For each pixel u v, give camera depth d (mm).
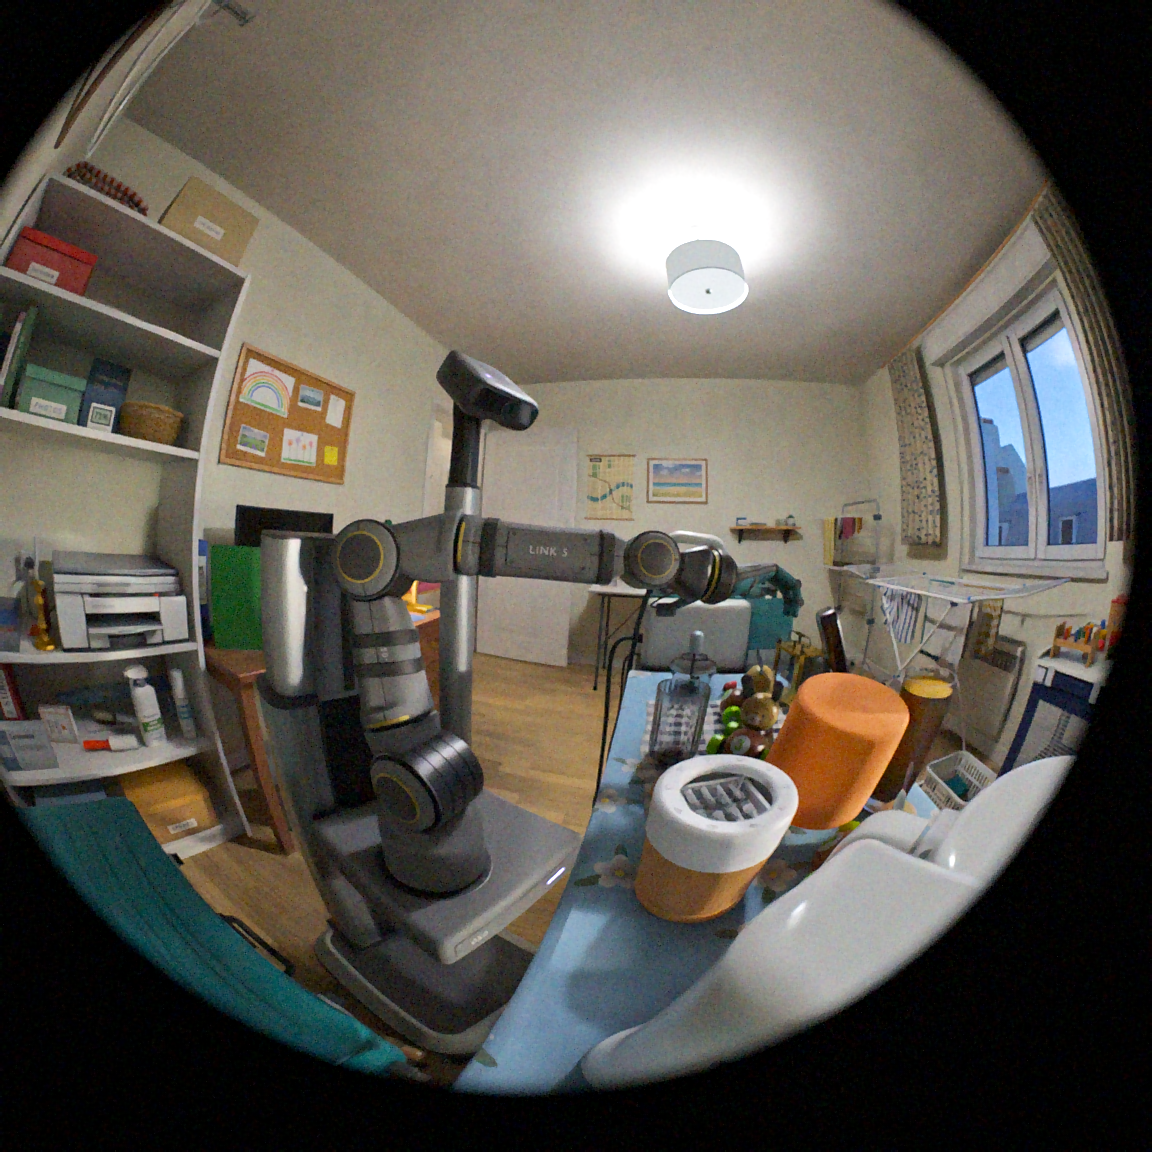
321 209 1246
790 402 2785
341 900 322
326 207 1241
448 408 2897
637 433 3200
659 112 785
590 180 1173
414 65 614
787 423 2782
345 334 1816
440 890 260
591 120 871
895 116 338
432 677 1614
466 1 381
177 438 875
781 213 1105
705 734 421
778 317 1917
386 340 2155
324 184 1097
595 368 3103
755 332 2159
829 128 578
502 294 2079
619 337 2524
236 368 1206
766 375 2786
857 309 1565
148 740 512
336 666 437
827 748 184
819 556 2576
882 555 2200
